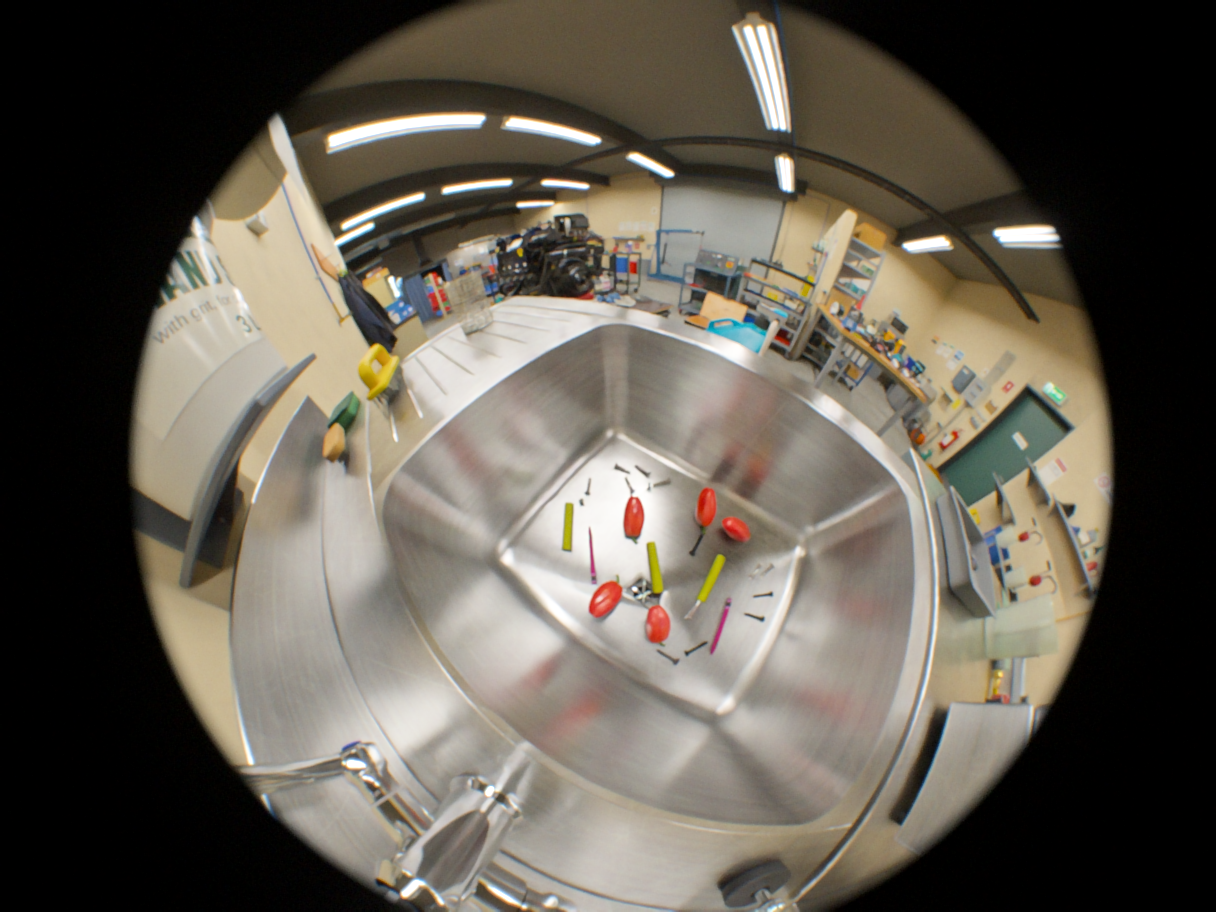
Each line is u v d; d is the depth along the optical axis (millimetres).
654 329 274
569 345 262
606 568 334
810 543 309
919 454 1375
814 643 158
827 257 1131
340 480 131
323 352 203
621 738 84
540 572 324
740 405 271
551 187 2982
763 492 346
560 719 81
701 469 415
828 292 1291
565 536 344
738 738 109
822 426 199
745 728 123
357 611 66
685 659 245
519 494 340
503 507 319
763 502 361
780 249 2496
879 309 1759
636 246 4408
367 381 165
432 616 92
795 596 266
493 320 349
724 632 265
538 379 254
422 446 160
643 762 60
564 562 336
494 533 325
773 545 341
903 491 128
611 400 417
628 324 285
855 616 125
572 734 70
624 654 253
